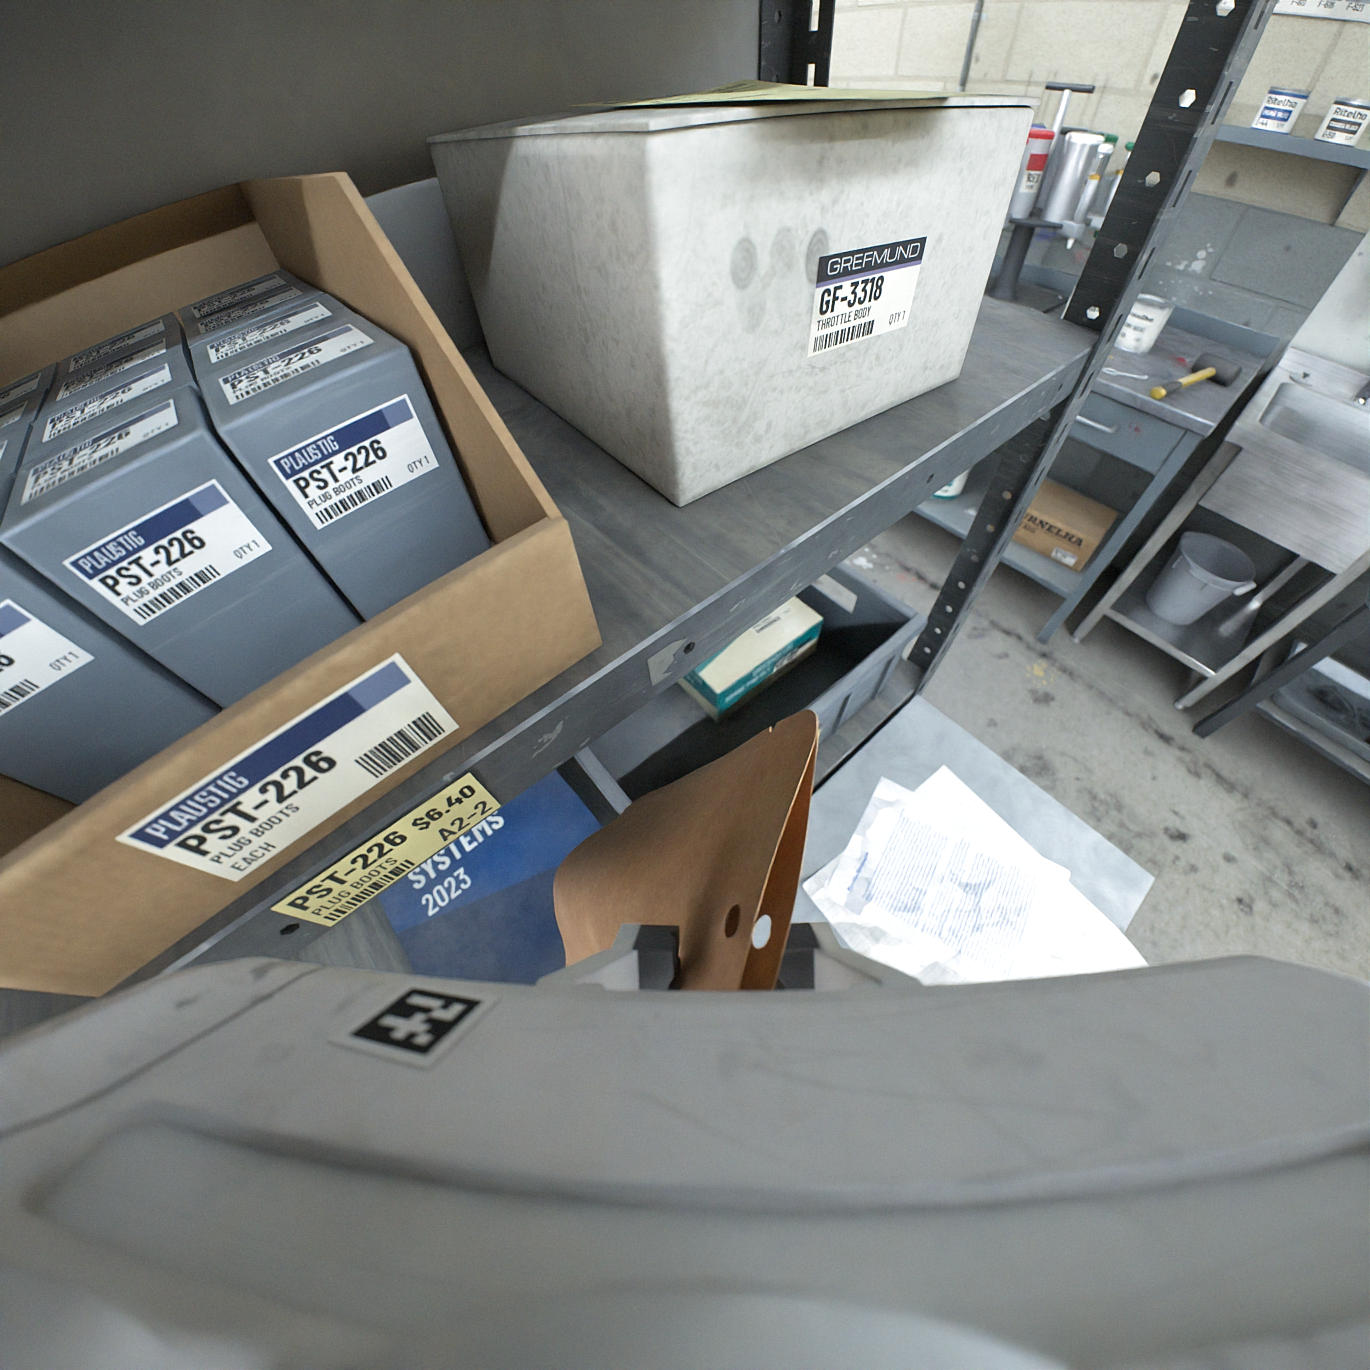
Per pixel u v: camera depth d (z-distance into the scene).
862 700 0.573
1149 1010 0.060
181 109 0.178
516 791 0.166
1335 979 0.058
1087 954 0.419
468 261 0.243
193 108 0.180
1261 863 1.214
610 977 0.103
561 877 0.256
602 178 0.128
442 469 0.152
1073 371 0.281
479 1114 0.052
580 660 0.160
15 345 0.181
